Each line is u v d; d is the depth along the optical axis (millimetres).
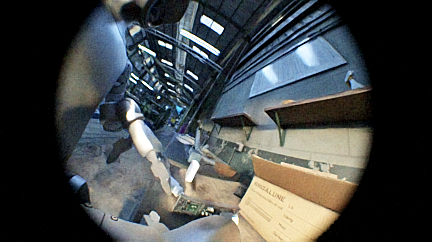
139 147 114
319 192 68
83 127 62
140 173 864
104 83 77
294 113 393
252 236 97
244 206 208
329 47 274
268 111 530
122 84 165
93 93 60
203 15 4421
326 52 306
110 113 105
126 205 333
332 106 189
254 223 139
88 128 616
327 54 299
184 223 107
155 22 117
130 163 888
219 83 2898
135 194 508
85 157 330
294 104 348
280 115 490
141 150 114
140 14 65
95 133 699
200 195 252
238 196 325
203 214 145
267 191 191
